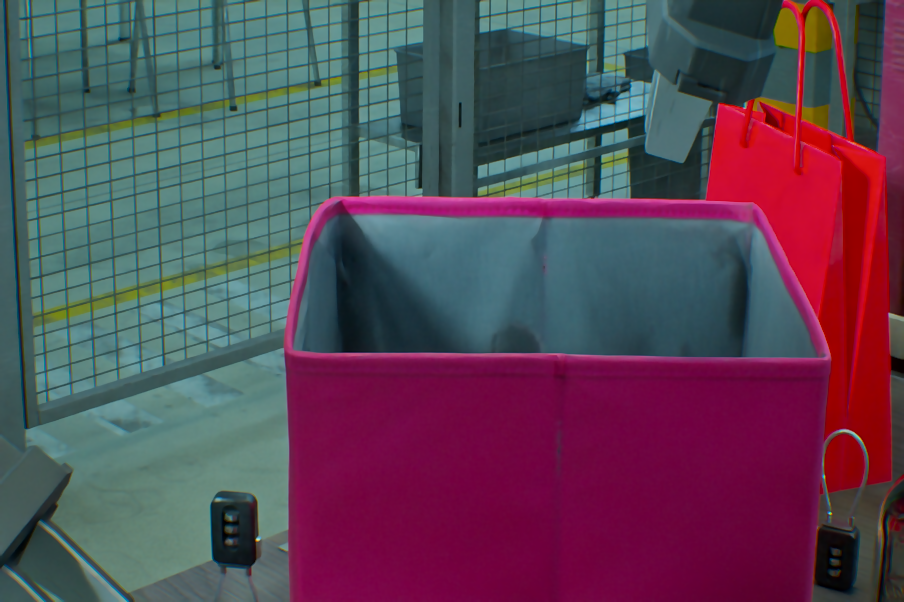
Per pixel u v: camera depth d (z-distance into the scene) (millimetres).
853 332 1446
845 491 1472
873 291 1437
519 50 4298
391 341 1171
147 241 4467
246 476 3192
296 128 5543
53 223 4605
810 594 928
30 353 3038
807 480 907
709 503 911
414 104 4076
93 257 4345
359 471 909
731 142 1554
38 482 915
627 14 7389
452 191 3664
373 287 1163
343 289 1165
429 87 3590
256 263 4311
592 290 1162
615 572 924
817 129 1498
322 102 5868
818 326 931
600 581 925
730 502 910
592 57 4657
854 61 4050
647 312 1168
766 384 894
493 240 1158
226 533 1191
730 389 895
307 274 1035
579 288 1162
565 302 1165
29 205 4756
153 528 2993
